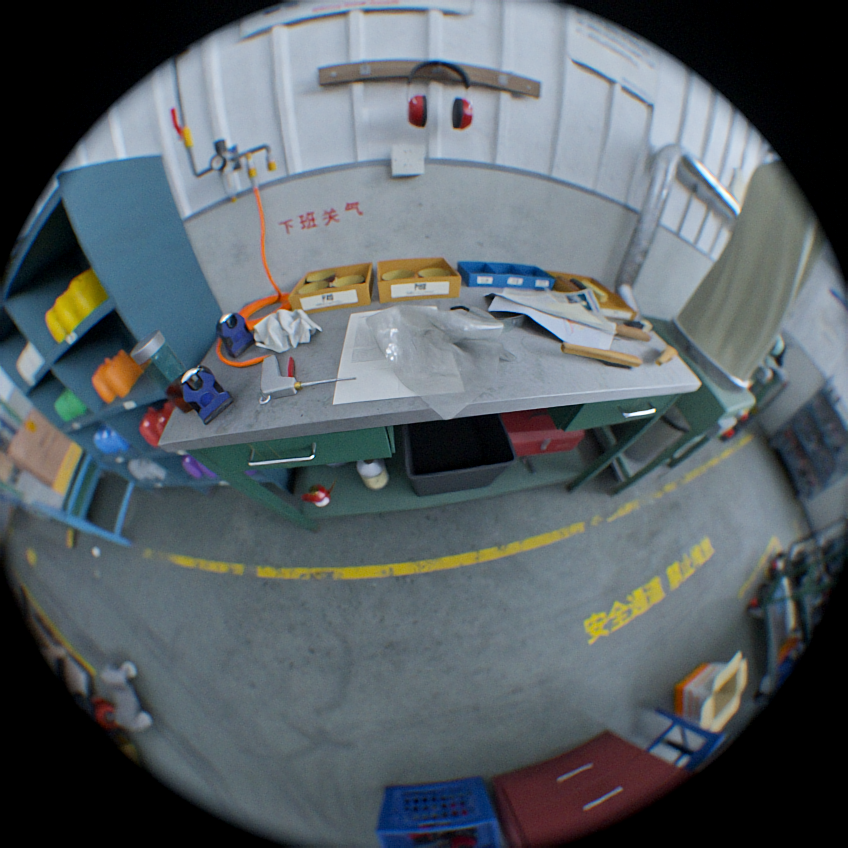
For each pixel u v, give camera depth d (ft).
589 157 1.270
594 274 2.476
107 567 2.091
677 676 1.305
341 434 1.363
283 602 2.647
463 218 1.939
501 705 1.796
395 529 3.416
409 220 1.914
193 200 1.134
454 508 3.608
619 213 1.721
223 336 1.332
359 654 2.303
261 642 2.215
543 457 3.452
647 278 2.432
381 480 3.040
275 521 3.398
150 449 2.200
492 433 3.072
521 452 3.378
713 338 1.585
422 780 1.030
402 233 2.019
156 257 1.010
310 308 1.785
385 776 1.062
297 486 3.791
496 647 2.348
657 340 1.762
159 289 1.144
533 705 1.728
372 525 3.446
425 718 1.735
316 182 1.434
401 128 1.167
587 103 0.739
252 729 1.241
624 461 3.340
